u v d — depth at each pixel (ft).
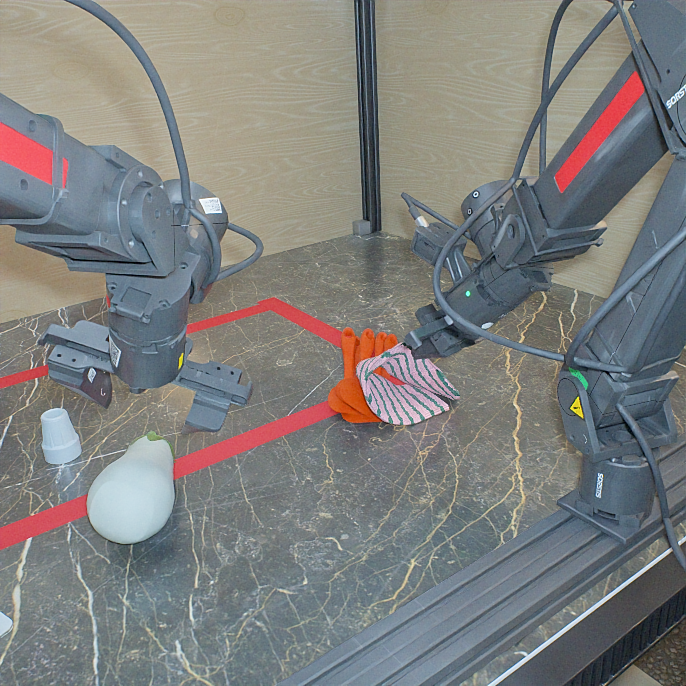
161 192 1.483
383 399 2.753
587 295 3.861
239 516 2.296
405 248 4.796
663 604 1.890
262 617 1.903
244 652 1.801
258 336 3.592
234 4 4.169
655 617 1.895
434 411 2.795
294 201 4.814
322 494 2.378
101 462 2.623
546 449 2.550
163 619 1.915
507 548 1.950
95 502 2.058
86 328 2.004
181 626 1.889
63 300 4.103
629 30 1.474
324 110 4.738
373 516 2.261
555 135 3.782
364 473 2.474
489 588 1.821
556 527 2.038
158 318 1.622
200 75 4.177
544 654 1.760
